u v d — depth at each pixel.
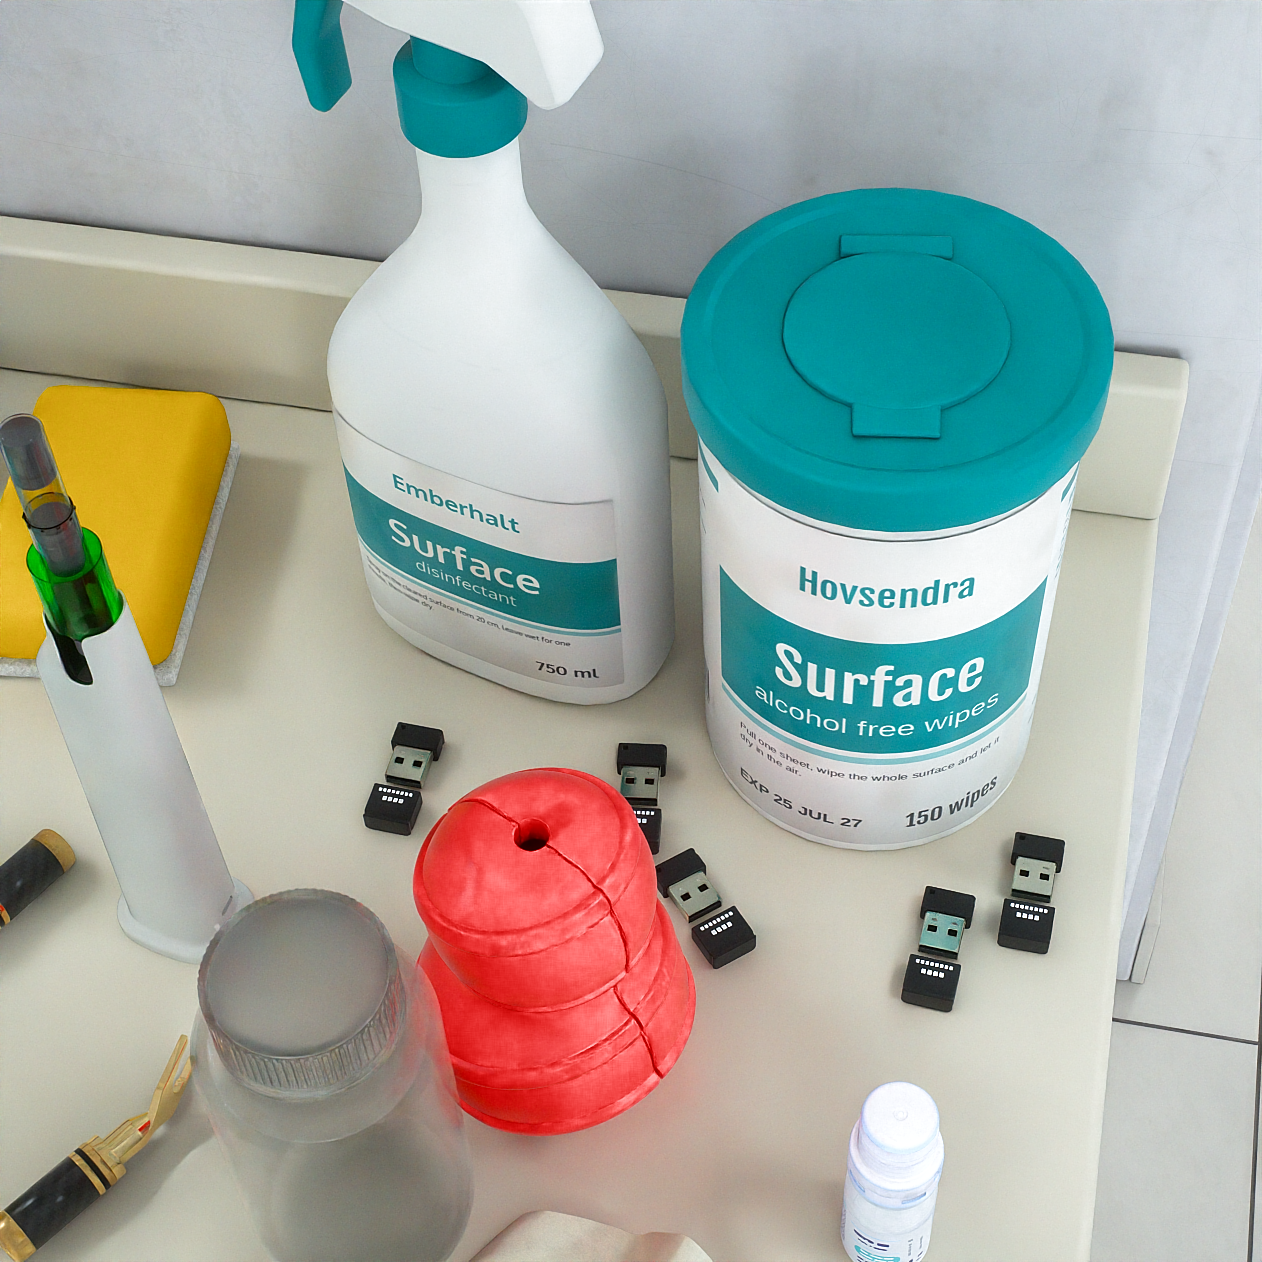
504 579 0.691
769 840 0.702
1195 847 1.649
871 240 0.614
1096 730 0.723
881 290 0.603
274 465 0.805
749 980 0.672
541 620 0.700
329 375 0.675
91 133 0.767
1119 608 0.753
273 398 0.819
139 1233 0.630
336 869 0.701
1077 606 0.754
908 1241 0.598
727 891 0.691
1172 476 0.787
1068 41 0.658
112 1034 0.669
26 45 0.742
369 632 0.758
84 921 0.693
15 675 0.750
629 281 0.768
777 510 0.589
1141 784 0.928
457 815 0.586
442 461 0.660
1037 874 0.684
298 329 0.788
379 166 0.751
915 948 0.677
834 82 0.686
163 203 0.785
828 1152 0.638
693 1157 0.638
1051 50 0.661
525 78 0.555
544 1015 0.598
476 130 0.577
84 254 0.785
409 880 0.698
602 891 0.569
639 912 0.580
